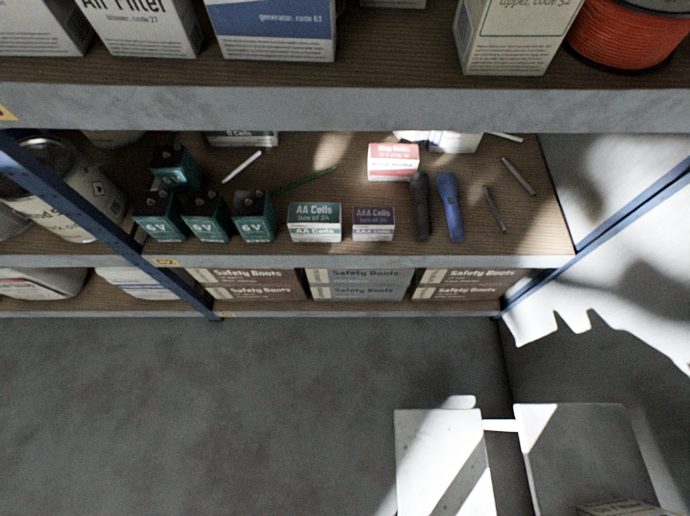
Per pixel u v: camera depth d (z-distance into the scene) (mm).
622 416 575
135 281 925
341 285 958
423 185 746
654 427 556
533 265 759
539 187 802
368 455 971
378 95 361
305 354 1100
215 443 980
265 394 1043
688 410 502
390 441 988
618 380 628
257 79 360
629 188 604
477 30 325
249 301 1079
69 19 355
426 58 380
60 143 635
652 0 327
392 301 1085
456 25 389
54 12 338
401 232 739
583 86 362
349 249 718
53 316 1100
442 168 824
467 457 758
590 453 549
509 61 353
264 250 715
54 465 953
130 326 1134
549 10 310
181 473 946
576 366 745
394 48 388
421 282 938
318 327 1142
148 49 365
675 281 519
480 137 801
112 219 717
